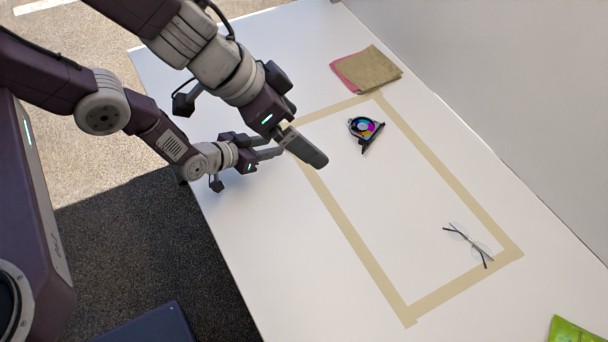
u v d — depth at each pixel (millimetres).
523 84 1047
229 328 1629
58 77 665
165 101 1320
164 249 1814
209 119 1280
